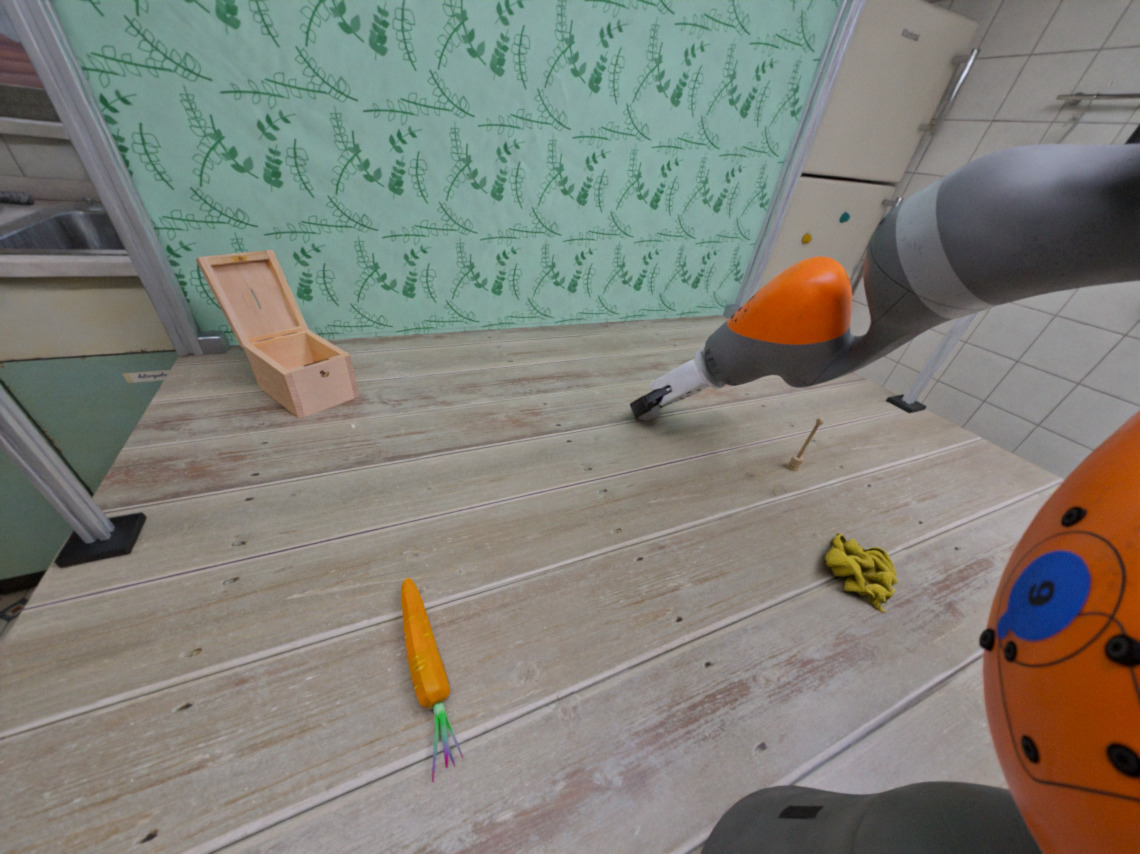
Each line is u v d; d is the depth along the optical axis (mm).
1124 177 311
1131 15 1055
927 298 405
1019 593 118
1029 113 1228
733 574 550
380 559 513
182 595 452
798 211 1380
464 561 523
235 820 318
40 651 396
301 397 708
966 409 1470
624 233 1114
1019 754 107
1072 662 96
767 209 1252
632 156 1008
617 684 424
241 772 340
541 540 562
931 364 939
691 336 1233
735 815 334
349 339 986
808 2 968
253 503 563
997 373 1382
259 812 323
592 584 515
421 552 527
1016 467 833
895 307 430
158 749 347
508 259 1031
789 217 1379
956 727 426
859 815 236
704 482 696
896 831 206
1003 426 1391
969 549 633
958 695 452
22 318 819
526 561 532
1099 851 88
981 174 355
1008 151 354
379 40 728
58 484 432
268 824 318
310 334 793
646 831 336
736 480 709
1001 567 610
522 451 712
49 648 399
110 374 925
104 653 400
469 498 611
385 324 1004
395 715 383
